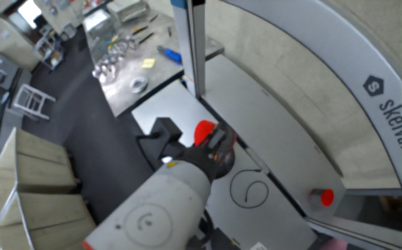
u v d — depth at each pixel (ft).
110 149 4.405
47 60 7.860
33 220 1.107
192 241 0.286
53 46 5.626
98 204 3.676
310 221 1.217
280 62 1.684
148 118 1.902
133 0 3.003
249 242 1.279
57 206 2.078
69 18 7.407
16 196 1.059
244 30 1.781
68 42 8.294
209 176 0.559
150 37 2.625
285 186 1.510
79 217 2.618
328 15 0.212
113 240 0.185
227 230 1.361
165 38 2.568
